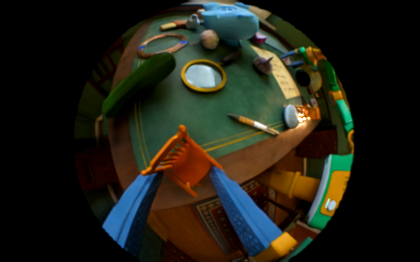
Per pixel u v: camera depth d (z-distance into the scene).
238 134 0.161
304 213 1.418
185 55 0.141
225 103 0.158
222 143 0.153
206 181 0.144
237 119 0.154
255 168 0.170
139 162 0.116
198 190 0.140
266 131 0.181
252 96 0.176
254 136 0.171
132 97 0.095
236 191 0.062
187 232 0.906
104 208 0.328
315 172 1.336
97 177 0.351
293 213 0.581
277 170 0.503
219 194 0.075
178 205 0.129
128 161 0.110
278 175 0.471
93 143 0.488
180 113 0.137
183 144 0.079
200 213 0.979
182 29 0.138
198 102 0.145
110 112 0.076
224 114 0.156
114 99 0.072
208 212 1.008
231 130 0.158
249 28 0.091
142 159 0.117
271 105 0.192
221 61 0.151
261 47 0.223
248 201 0.051
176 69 0.136
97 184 0.324
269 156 0.182
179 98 0.137
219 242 1.015
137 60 0.109
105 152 0.583
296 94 0.250
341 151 0.569
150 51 0.117
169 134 0.131
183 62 0.140
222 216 1.055
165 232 0.730
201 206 0.990
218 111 0.154
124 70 0.101
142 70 0.077
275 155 0.188
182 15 0.134
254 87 0.180
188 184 0.093
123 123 0.109
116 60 0.218
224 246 1.033
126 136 0.111
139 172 0.115
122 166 0.105
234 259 1.084
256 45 0.214
